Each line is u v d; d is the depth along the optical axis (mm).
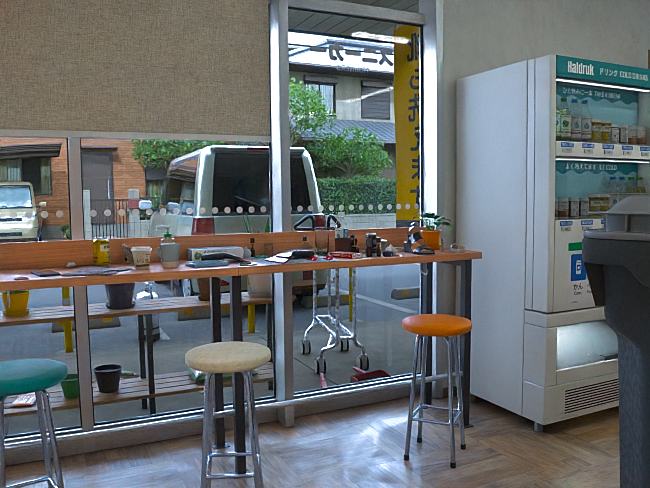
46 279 2089
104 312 2927
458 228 3346
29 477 2467
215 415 2436
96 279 2163
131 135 2665
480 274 3192
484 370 3194
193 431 2936
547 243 2749
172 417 2885
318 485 2409
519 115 2871
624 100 3045
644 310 1648
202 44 2779
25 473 2504
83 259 2509
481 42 3397
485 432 2929
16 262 2396
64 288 4492
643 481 1697
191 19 2750
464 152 3265
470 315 2964
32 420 3126
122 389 3098
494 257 3085
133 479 2463
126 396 2987
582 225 2831
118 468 2565
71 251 2486
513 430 2945
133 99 2663
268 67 2928
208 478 2080
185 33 2743
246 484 2422
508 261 2991
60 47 2516
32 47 2468
